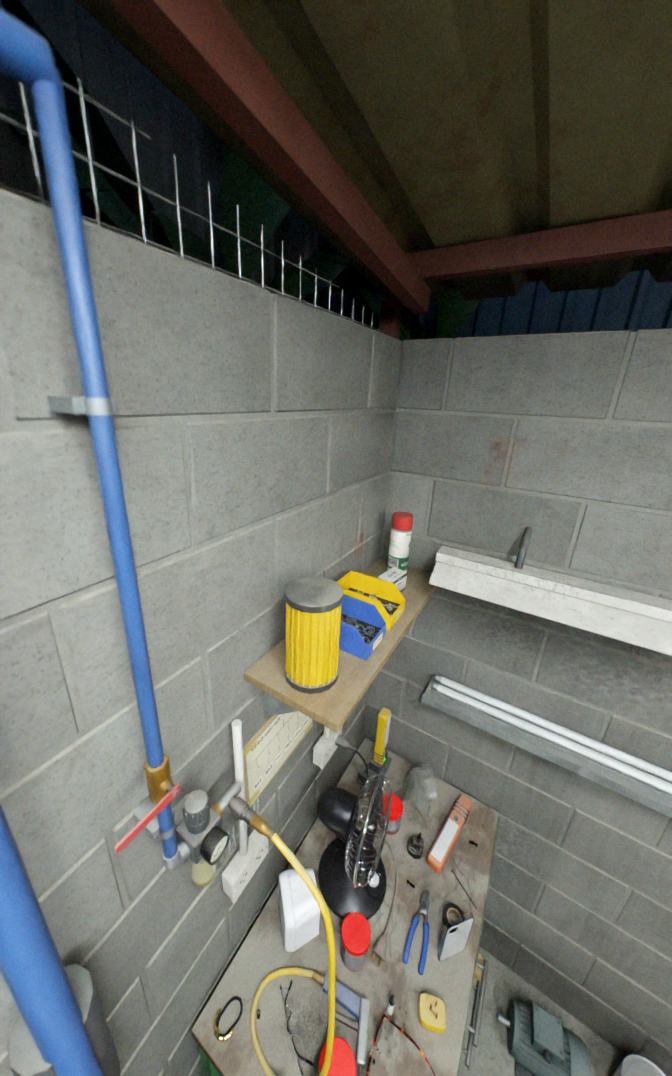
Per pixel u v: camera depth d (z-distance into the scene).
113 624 0.488
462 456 1.083
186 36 0.350
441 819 1.283
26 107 0.369
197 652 0.634
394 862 1.160
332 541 0.978
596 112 0.520
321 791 1.312
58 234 0.307
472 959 0.966
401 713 1.475
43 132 0.283
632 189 0.658
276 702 0.823
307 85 0.552
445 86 0.504
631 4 0.394
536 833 1.288
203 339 0.516
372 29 0.443
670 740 0.988
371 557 1.252
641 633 0.739
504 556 1.099
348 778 1.409
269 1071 0.786
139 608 0.438
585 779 1.139
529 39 0.468
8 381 0.347
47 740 0.448
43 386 0.370
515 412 0.980
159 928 0.702
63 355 0.379
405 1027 0.858
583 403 0.898
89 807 0.516
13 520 0.370
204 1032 0.841
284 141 0.476
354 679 0.749
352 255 1.006
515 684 1.181
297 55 0.517
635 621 0.755
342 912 1.032
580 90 0.492
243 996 0.893
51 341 0.368
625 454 0.881
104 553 0.457
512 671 1.175
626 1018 1.287
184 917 0.765
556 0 0.397
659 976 1.180
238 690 0.761
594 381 0.876
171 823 0.565
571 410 0.914
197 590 0.604
